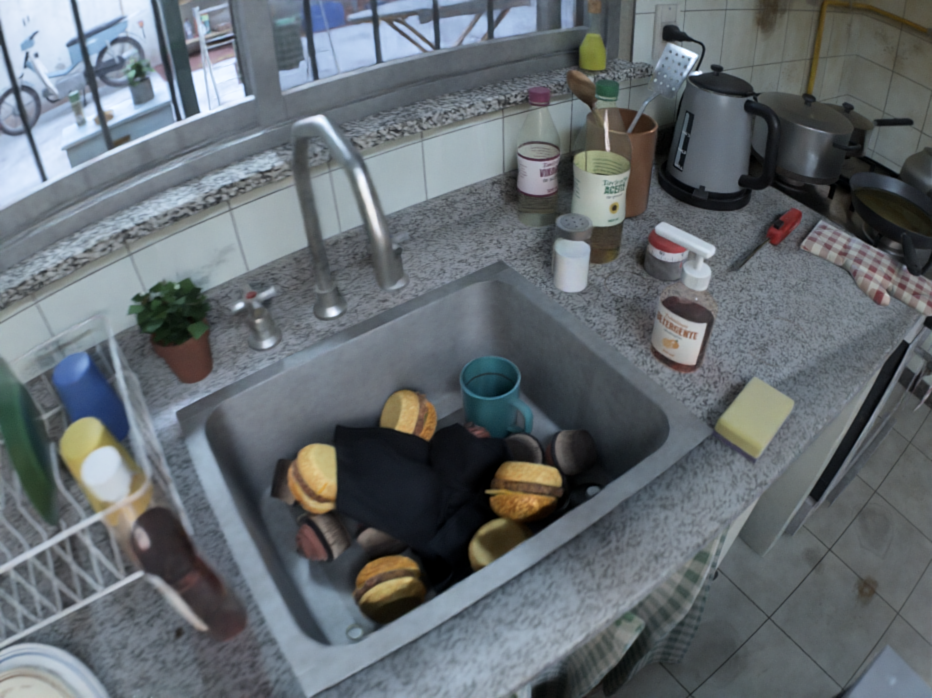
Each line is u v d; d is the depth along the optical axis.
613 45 1.011
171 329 0.677
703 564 0.683
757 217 0.991
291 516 0.791
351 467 0.762
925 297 0.796
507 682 0.467
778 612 1.343
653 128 0.888
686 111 0.944
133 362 0.757
